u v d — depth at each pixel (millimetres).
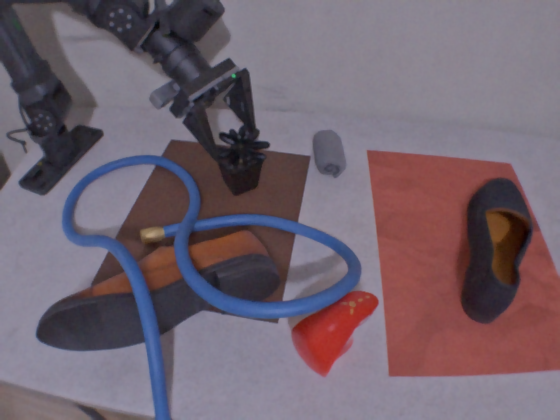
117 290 413
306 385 436
